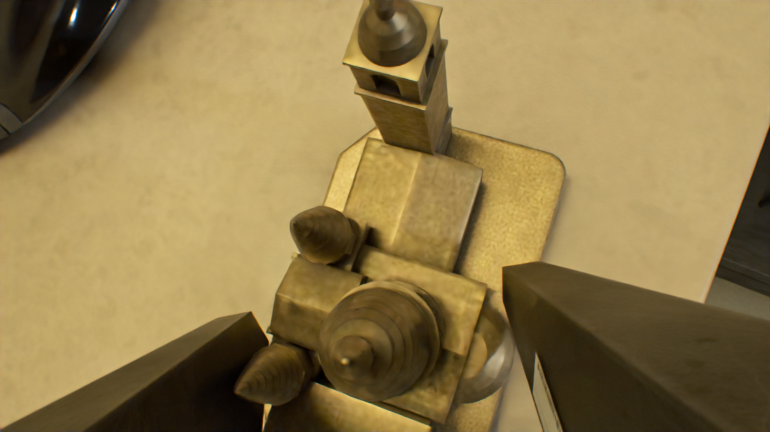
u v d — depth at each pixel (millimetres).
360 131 132
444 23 132
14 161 147
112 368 133
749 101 118
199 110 140
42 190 144
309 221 75
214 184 136
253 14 141
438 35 71
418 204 101
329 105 134
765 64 118
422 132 88
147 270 136
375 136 121
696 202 117
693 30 122
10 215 145
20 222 144
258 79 138
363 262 98
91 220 140
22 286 141
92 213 141
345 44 136
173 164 139
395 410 92
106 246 138
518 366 118
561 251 120
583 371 51
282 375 80
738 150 117
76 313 137
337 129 133
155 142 140
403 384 64
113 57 147
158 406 58
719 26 121
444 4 133
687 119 119
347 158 122
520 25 129
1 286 142
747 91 118
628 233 118
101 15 139
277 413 91
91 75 147
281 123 135
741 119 117
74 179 143
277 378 78
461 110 128
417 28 63
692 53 121
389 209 101
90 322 136
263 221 132
